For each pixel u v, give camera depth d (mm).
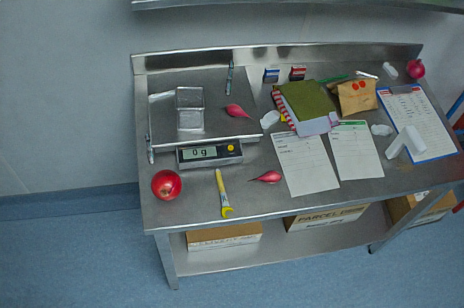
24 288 1608
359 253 1872
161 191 953
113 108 1367
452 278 1818
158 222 974
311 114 1171
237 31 1170
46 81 1171
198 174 1058
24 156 1493
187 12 1069
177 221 981
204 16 1095
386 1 762
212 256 1582
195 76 1169
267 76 1227
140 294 1676
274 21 1159
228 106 1083
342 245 1652
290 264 1818
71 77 1186
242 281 1756
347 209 1559
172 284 1583
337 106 1232
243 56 1248
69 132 1428
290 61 1307
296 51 1269
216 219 994
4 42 983
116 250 1775
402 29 1264
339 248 1644
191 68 1252
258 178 1051
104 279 1692
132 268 1737
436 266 1853
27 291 1603
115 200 1911
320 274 1801
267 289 1744
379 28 1248
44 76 1150
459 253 1900
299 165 1099
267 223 1682
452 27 1279
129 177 1809
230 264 1570
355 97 1188
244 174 1070
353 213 1622
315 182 1075
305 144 1139
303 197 1048
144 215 980
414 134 1000
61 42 1052
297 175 1082
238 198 1030
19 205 1827
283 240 1646
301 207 1032
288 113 1173
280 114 1184
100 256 1749
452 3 802
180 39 1155
